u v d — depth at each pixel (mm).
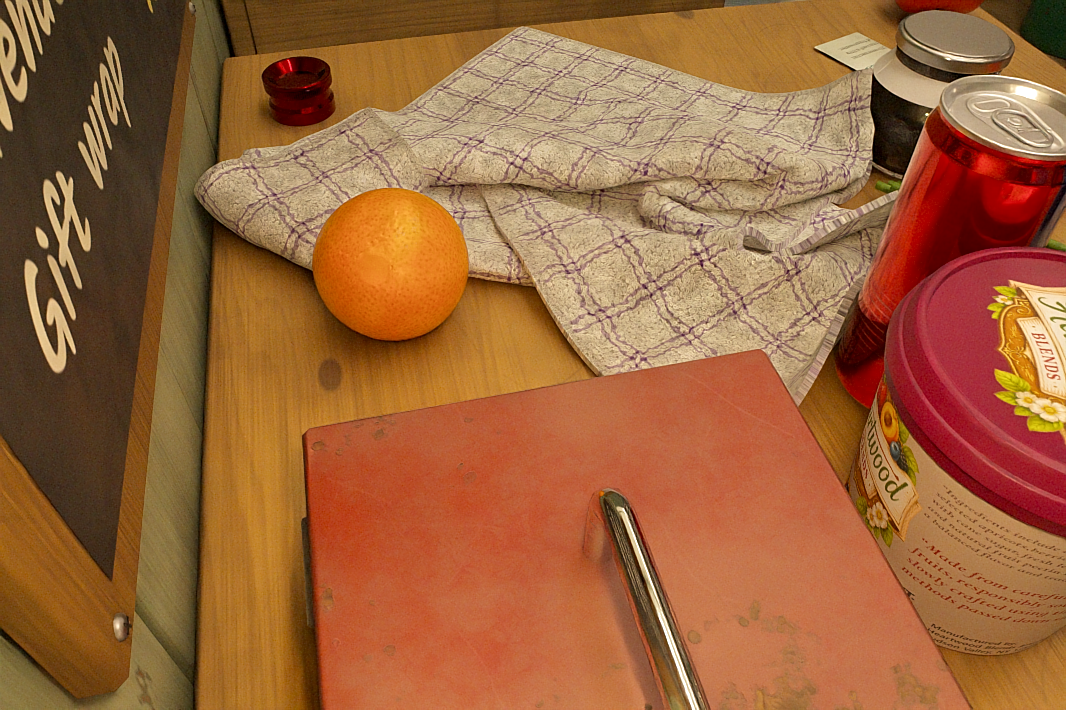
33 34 202
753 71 599
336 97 568
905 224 313
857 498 305
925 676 206
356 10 674
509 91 566
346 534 234
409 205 367
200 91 517
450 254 370
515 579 225
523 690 204
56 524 173
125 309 243
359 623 215
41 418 173
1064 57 1889
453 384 388
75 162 220
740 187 454
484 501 242
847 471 355
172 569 300
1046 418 232
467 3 692
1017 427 230
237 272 441
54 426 179
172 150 341
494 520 238
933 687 204
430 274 362
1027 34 1947
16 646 179
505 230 443
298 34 677
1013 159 271
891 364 259
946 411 237
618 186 491
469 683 205
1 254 167
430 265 362
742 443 257
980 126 285
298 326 413
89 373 205
